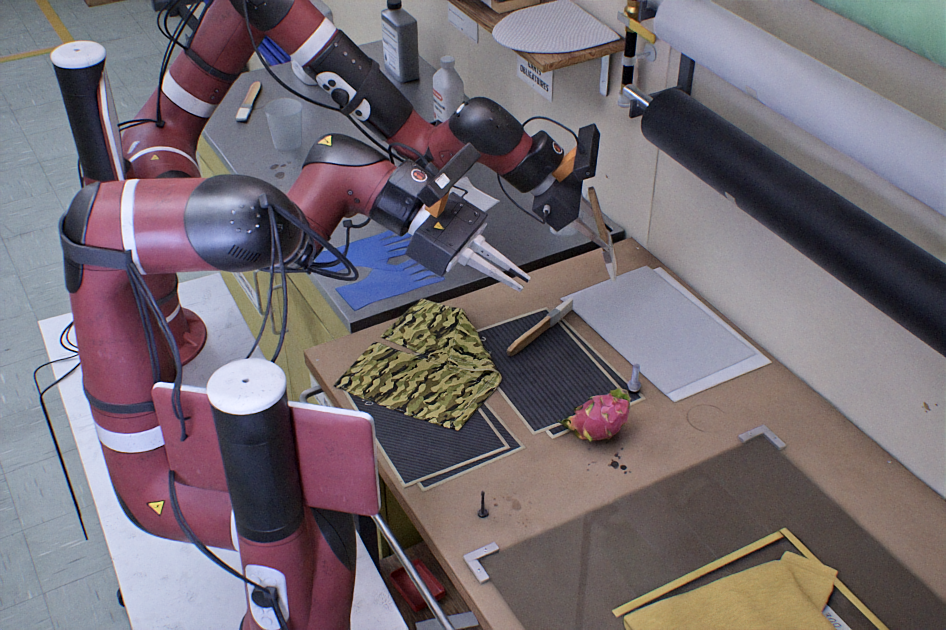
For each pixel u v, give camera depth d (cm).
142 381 132.4
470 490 188.0
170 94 207.2
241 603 172.4
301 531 134.1
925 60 162.5
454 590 252.8
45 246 397.9
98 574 287.6
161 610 171.7
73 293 124.8
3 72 498.7
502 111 188.4
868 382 194.1
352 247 241.8
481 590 172.4
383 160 162.8
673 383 207.2
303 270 144.6
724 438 196.8
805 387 206.6
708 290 226.9
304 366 280.0
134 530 183.7
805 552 176.5
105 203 119.9
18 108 474.0
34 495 308.4
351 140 163.0
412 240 159.6
